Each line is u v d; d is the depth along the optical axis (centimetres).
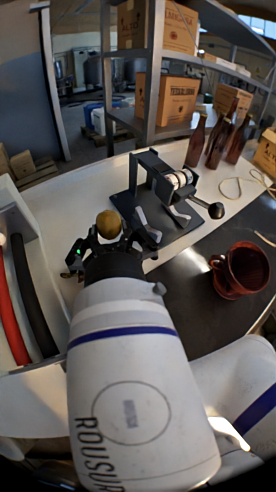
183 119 74.6
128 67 452.7
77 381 7.1
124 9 28.9
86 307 12.4
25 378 21.4
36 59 103.9
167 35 36.7
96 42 500.9
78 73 582.1
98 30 441.2
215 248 42.2
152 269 39.0
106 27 41.7
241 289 26.3
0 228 30.6
